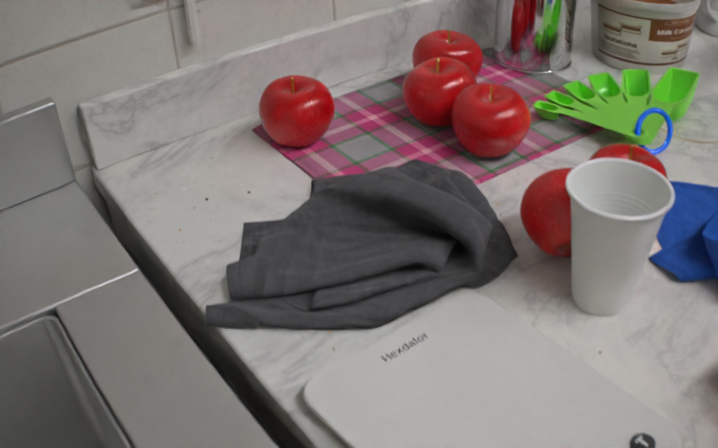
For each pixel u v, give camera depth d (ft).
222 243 2.345
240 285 2.092
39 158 2.545
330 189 2.350
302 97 2.604
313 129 2.637
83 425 2.411
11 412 2.215
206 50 2.801
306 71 3.023
